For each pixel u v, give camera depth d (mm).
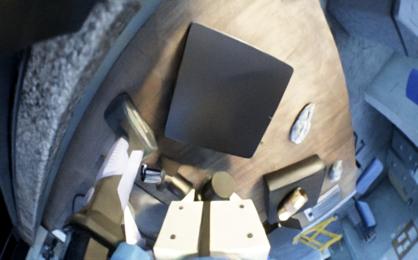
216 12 192
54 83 77
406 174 1131
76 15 52
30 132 93
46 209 437
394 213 1477
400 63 818
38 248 474
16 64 67
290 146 293
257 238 121
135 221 401
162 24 197
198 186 335
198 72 188
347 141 296
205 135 227
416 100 187
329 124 273
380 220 1704
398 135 1239
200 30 166
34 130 92
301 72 227
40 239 461
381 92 967
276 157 304
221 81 193
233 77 191
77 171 320
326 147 300
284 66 183
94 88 216
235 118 216
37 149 101
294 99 248
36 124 90
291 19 191
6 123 77
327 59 215
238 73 188
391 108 819
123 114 225
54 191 369
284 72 187
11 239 295
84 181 330
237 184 335
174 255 116
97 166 305
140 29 198
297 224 411
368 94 1100
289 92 243
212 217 158
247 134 228
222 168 312
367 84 1135
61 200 388
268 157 303
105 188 143
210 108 209
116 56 206
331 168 334
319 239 2879
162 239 127
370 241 1615
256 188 345
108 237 112
